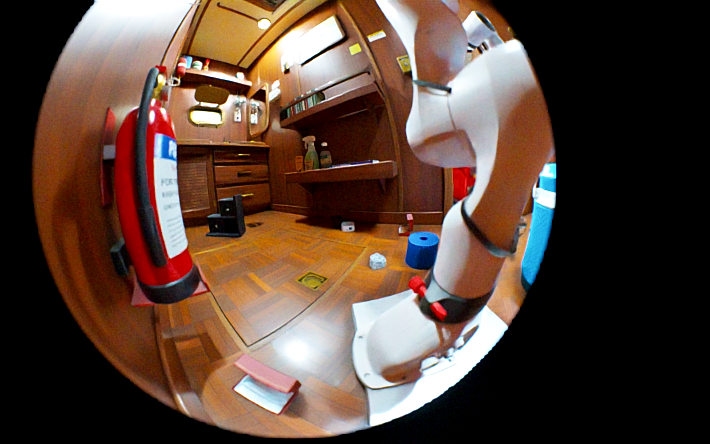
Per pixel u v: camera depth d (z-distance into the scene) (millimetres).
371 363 70
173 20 220
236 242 677
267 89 1379
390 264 353
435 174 504
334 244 585
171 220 150
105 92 64
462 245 72
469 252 61
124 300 54
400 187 640
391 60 571
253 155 1309
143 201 104
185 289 133
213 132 1458
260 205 1340
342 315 215
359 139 795
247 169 1257
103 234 70
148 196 112
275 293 317
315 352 131
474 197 66
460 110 70
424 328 62
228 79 1407
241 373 77
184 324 155
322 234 716
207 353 102
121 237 118
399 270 309
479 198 58
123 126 101
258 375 59
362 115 765
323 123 964
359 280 324
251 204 1257
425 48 87
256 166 1323
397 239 495
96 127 64
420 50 94
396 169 614
